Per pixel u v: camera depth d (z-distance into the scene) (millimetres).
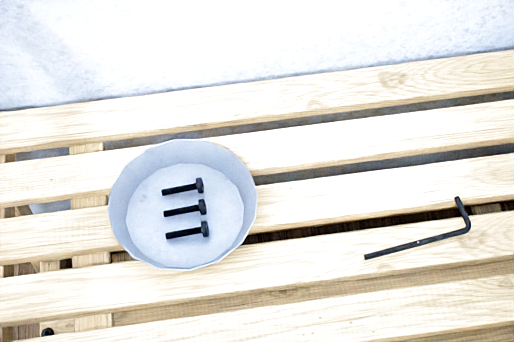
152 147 727
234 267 694
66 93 824
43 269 951
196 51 797
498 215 712
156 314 909
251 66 827
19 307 682
